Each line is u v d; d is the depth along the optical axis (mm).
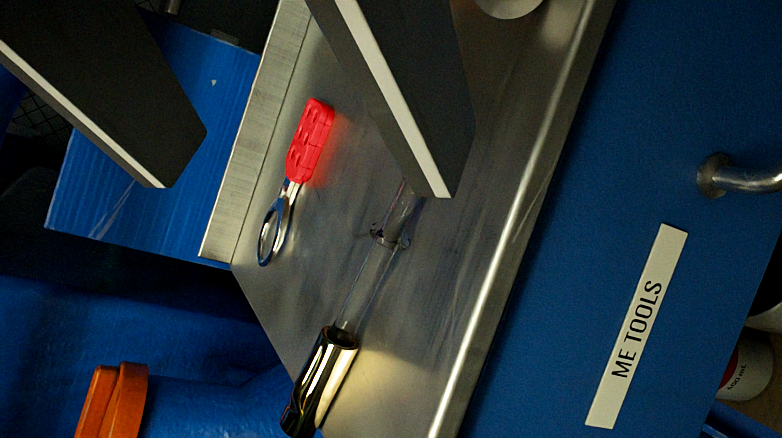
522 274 223
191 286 678
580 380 245
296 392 273
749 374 485
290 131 492
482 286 210
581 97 217
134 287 609
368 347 271
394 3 89
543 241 223
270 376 502
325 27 85
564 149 219
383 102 96
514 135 217
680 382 269
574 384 244
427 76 102
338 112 397
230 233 546
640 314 248
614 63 219
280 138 515
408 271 258
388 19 88
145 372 457
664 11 222
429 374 223
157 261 732
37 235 672
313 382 275
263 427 467
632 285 245
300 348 344
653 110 230
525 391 235
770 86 252
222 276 765
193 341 593
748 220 264
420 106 100
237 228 547
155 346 580
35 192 873
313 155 406
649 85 227
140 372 454
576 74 204
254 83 527
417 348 235
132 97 135
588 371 246
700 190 248
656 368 261
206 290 682
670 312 257
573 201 225
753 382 490
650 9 220
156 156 142
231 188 538
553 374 239
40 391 549
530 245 222
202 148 597
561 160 219
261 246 452
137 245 593
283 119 523
